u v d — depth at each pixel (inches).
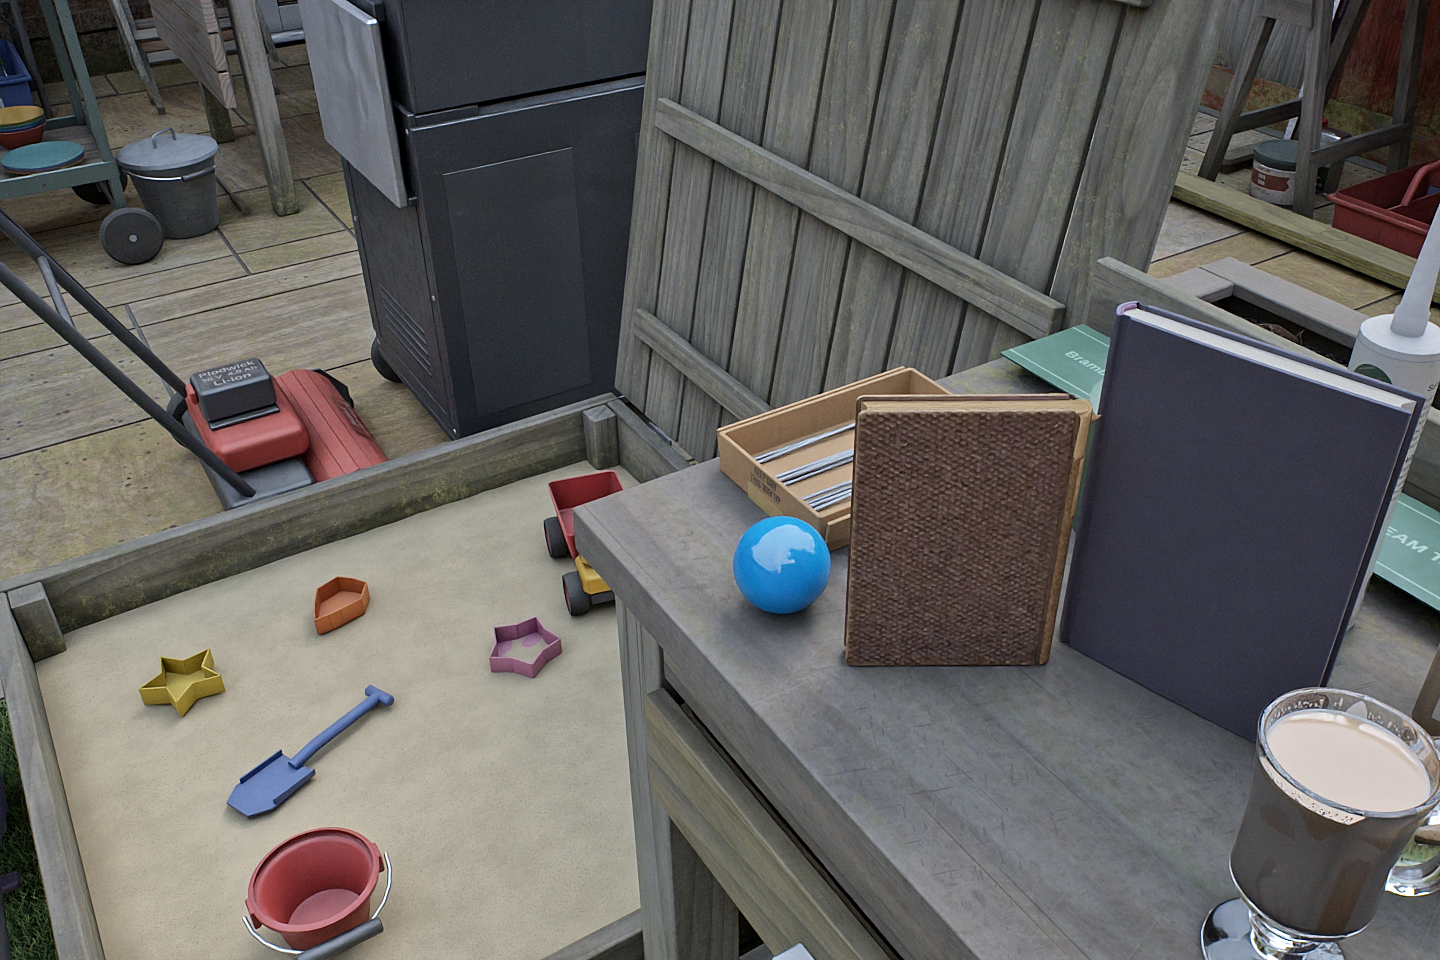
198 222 132.49
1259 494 26.22
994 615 30.35
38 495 93.54
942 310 57.81
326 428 90.82
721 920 45.63
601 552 36.08
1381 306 117.27
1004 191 53.44
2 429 101.30
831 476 38.06
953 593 29.98
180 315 118.08
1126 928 25.00
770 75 66.18
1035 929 25.00
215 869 58.22
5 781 70.64
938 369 58.66
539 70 80.52
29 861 66.34
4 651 65.12
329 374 99.85
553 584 75.11
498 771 62.71
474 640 71.02
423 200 80.06
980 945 24.71
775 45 65.46
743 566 31.88
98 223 136.75
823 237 64.38
